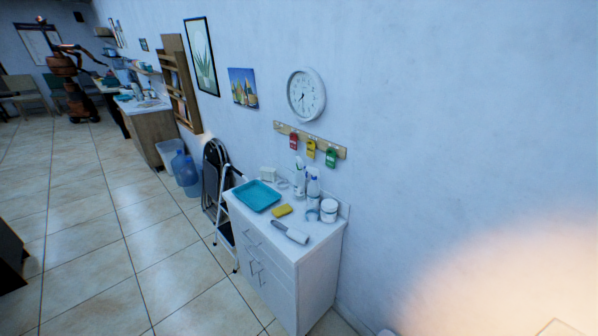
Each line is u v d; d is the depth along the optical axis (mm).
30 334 1419
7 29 4739
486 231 705
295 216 1171
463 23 578
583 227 545
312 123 1118
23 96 4972
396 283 1070
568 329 622
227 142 2009
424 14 631
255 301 1630
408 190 856
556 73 494
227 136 1962
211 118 2095
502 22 527
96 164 3334
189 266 1870
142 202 2585
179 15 1833
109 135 4333
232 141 1920
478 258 752
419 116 735
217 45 1546
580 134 498
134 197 2663
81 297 1627
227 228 1939
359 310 1380
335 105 973
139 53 3320
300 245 1005
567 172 533
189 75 2098
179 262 1901
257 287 1520
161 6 2053
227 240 1824
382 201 964
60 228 2208
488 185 659
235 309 1578
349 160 1022
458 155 690
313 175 1118
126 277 1771
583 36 452
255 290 1588
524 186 600
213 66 1667
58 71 4344
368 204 1029
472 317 841
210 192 2274
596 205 517
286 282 1092
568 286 604
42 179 2954
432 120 710
